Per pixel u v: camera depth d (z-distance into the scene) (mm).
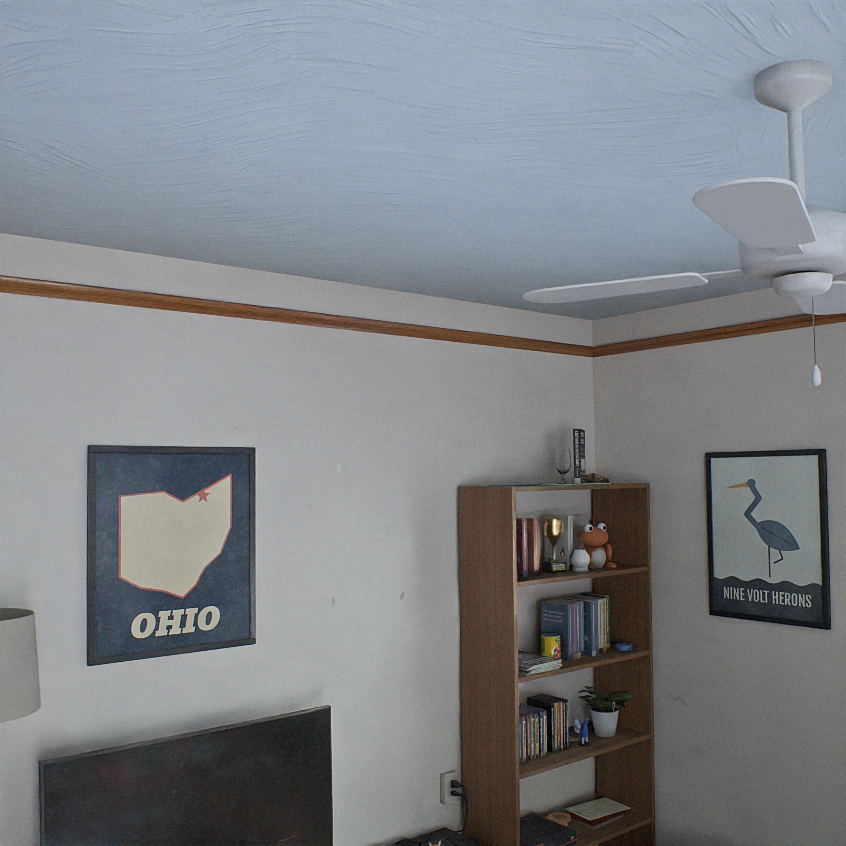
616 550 3823
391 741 3233
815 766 3151
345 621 3136
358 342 3230
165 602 2714
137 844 2432
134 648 2646
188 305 2807
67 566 2552
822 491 3144
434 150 1902
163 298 2747
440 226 2489
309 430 3083
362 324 3221
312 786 2785
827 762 3117
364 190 2166
